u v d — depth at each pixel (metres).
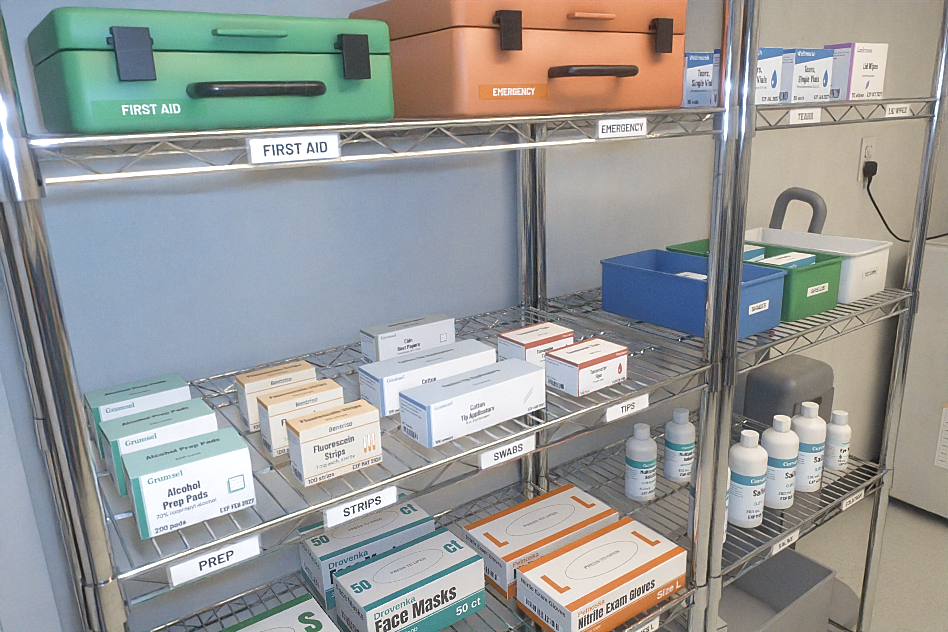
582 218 1.384
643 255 1.291
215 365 1.027
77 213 0.886
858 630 1.518
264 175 1.010
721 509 1.070
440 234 1.202
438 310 1.233
